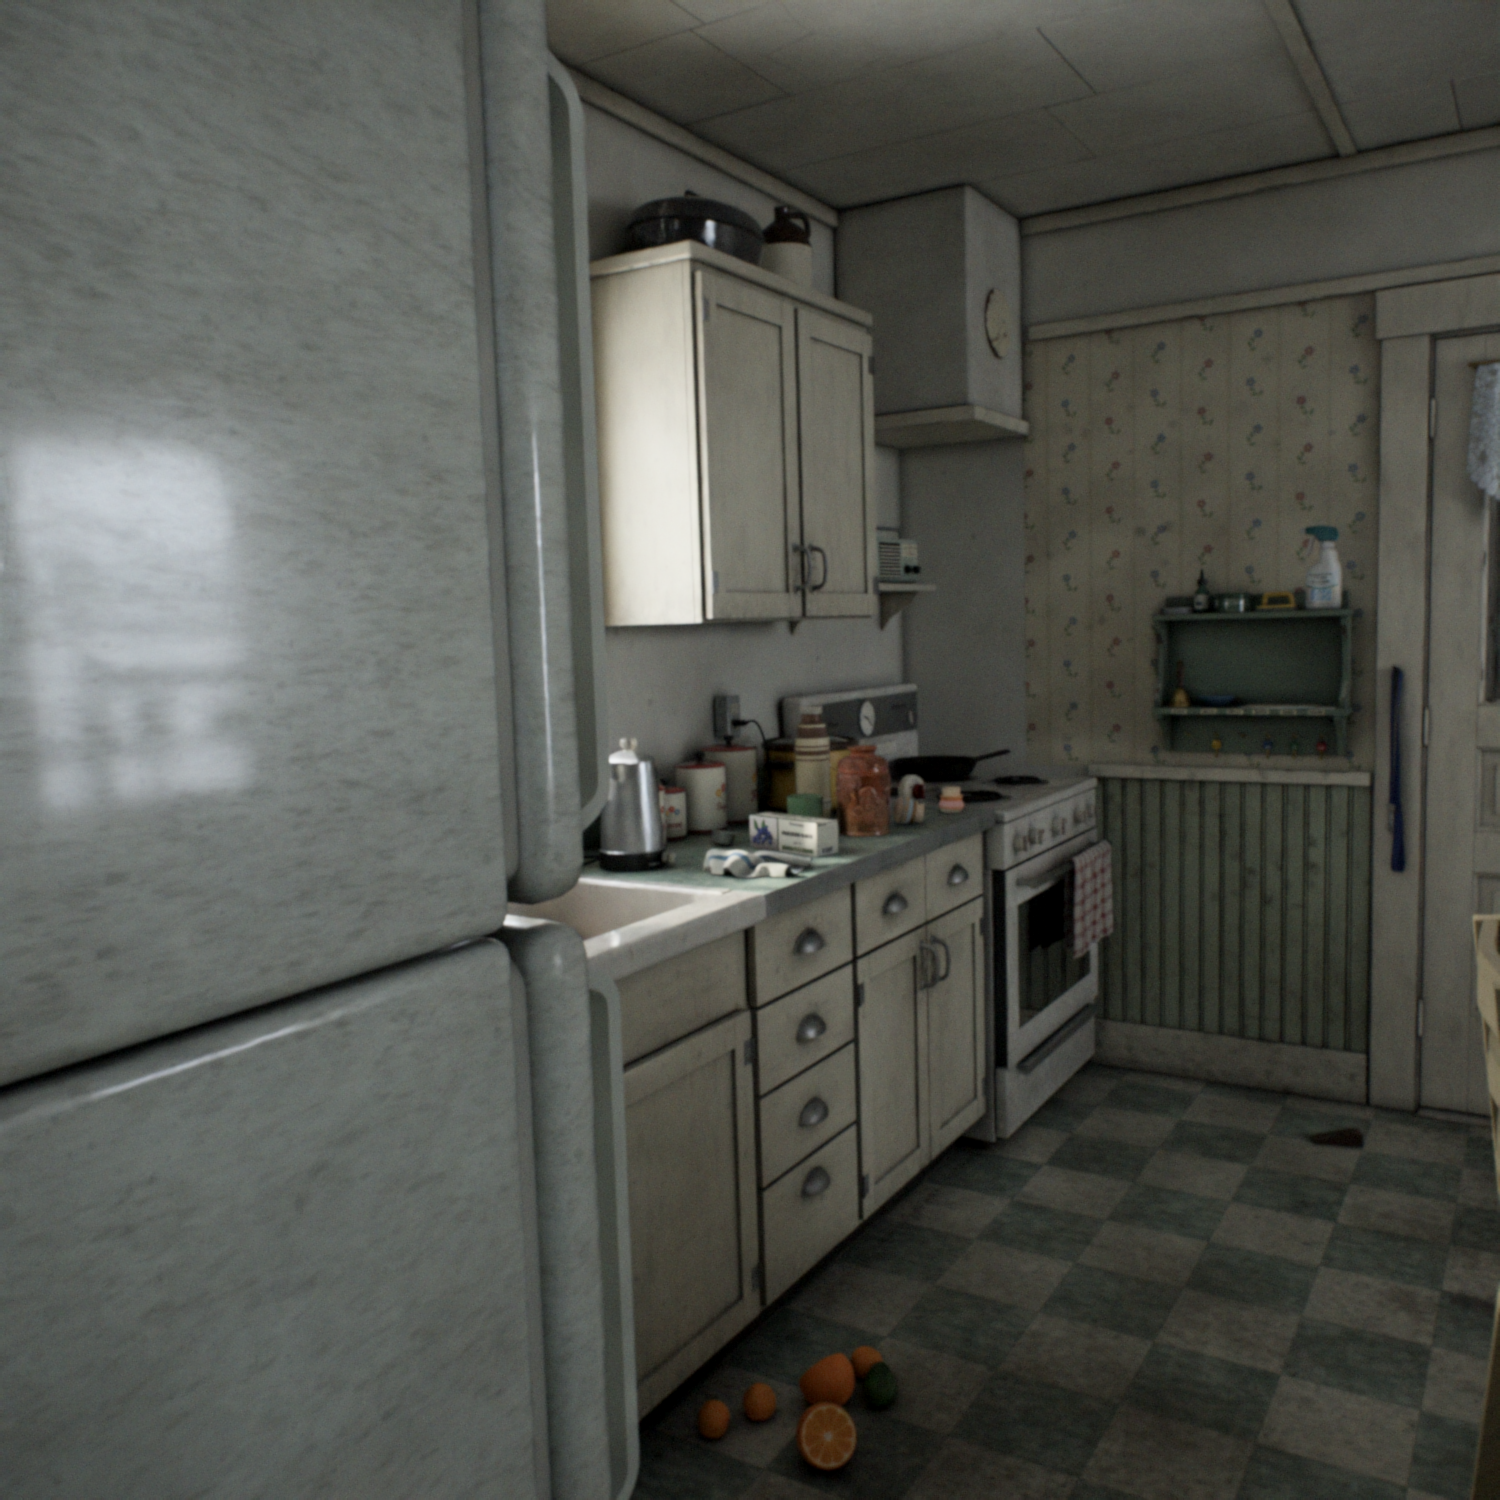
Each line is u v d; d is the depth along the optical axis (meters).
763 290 2.904
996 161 3.414
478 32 0.663
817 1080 2.584
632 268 2.722
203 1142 0.530
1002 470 4.032
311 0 0.561
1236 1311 2.597
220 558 0.530
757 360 2.866
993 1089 3.368
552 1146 0.723
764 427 2.898
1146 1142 3.439
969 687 4.161
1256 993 3.782
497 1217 0.680
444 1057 0.644
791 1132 2.500
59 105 0.469
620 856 2.586
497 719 0.673
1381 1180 3.169
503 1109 0.682
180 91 0.509
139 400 0.498
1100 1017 4.034
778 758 3.256
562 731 0.715
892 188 3.601
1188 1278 2.732
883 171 3.462
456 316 0.638
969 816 3.182
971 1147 3.442
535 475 0.692
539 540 0.696
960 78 2.881
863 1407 2.318
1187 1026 3.896
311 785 0.571
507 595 0.691
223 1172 0.538
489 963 0.671
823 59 2.764
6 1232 0.463
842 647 3.909
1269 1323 2.550
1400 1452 2.150
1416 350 3.396
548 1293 0.730
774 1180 2.465
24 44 0.457
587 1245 0.745
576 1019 0.731
